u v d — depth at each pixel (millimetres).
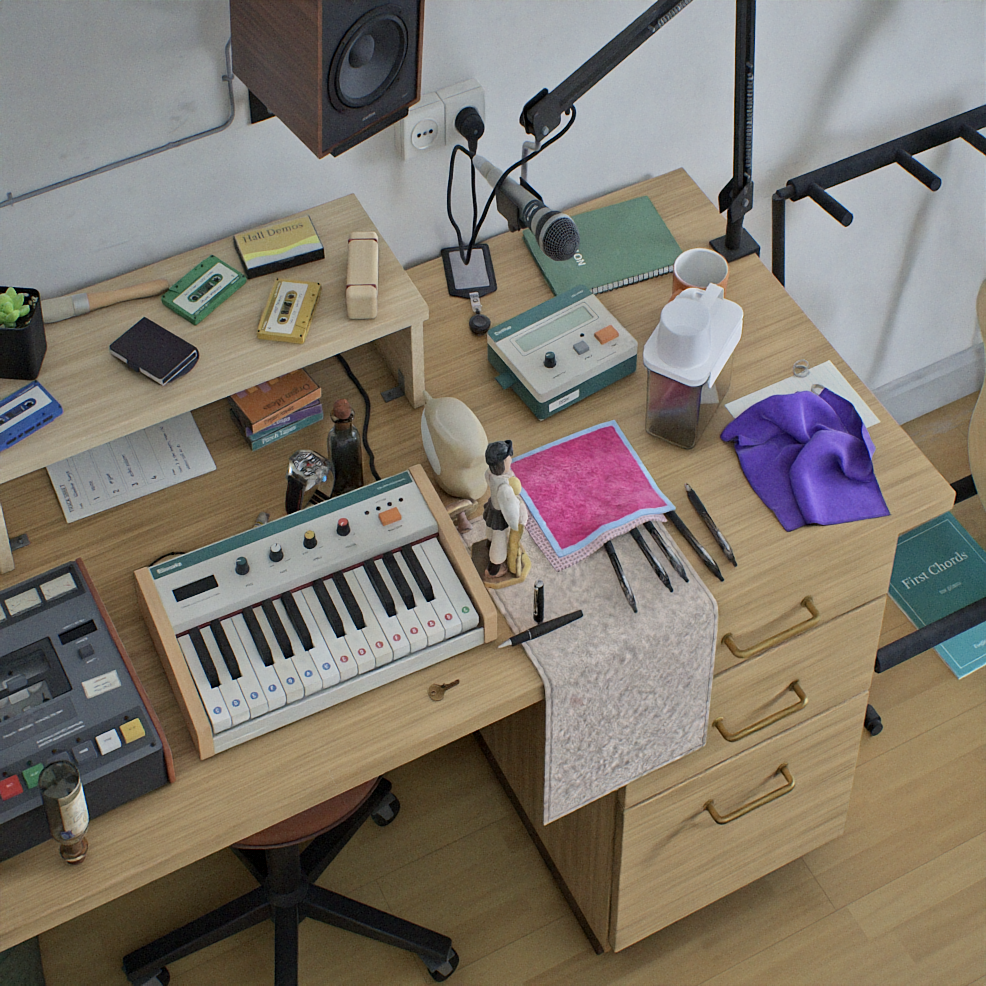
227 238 2708
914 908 3110
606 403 2745
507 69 2834
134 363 2519
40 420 2466
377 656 2395
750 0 2671
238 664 2375
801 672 2744
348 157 2786
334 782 2340
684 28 2955
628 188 3048
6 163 2522
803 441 2667
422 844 3186
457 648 2445
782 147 3209
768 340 2827
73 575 2450
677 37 2958
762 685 2714
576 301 2806
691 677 2567
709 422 2721
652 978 3031
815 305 3485
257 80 2444
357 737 2378
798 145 3225
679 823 2819
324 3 2264
